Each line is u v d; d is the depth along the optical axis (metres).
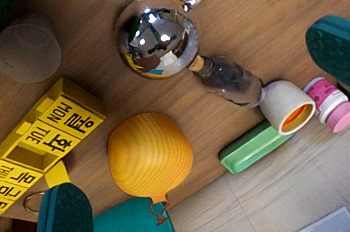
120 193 0.353
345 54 0.064
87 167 0.282
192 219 0.438
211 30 0.214
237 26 0.221
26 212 0.301
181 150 0.231
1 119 0.192
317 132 0.390
